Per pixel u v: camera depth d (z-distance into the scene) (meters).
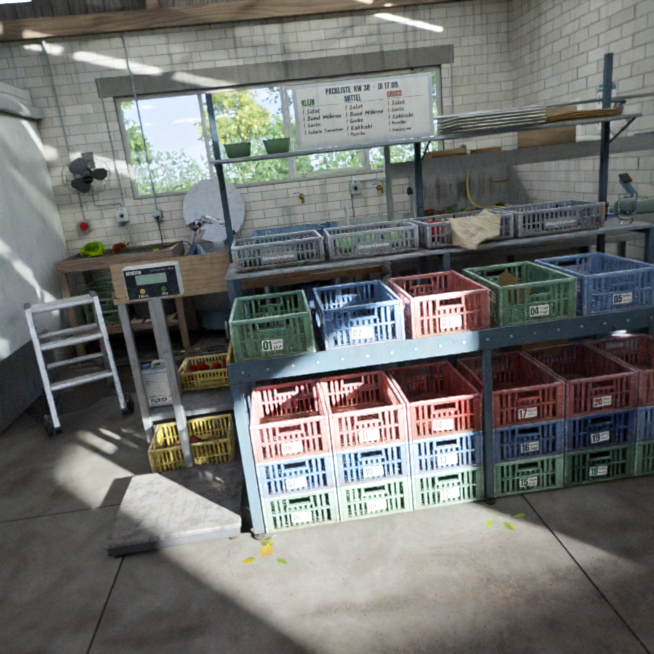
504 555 1.942
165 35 4.703
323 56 4.876
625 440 2.265
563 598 1.734
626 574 1.802
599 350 2.421
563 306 2.136
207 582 1.971
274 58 4.840
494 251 2.878
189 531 2.133
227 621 1.789
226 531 2.160
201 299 4.745
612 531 2.003
